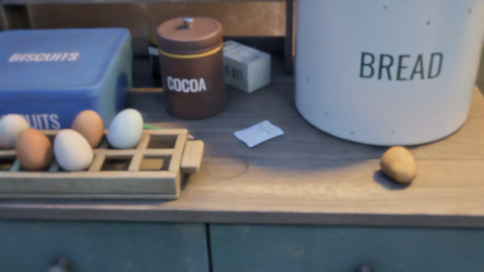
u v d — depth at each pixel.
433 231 0.703
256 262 0.749
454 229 0.699
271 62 1.048
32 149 0.700
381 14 0.696
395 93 0.747
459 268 0.731
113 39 0.936
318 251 0.732
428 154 0.776
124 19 1.130
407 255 0.726
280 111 0.891
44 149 0.708
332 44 0.750
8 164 0.774
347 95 0.771
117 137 0.738
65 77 0.818
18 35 0.966
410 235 0.708
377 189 0.713
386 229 0.706
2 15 0.974
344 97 0.775
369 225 0.704
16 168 0.715
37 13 1.136
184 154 0.734
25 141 0.700
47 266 0.779
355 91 0.762
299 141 0.814
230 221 0.698
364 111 0.771
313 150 0.793
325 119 0.815
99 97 0.796
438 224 0.679
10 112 0.805
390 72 0.732
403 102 0.753
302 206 0.689
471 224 0.676
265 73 0.954
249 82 0.934
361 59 0.735
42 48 0.913
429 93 0.750
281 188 0.721
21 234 0.751
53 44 0.926
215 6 1.105
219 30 0.837
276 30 1.122
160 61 0.857
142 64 1.060
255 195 0.711
